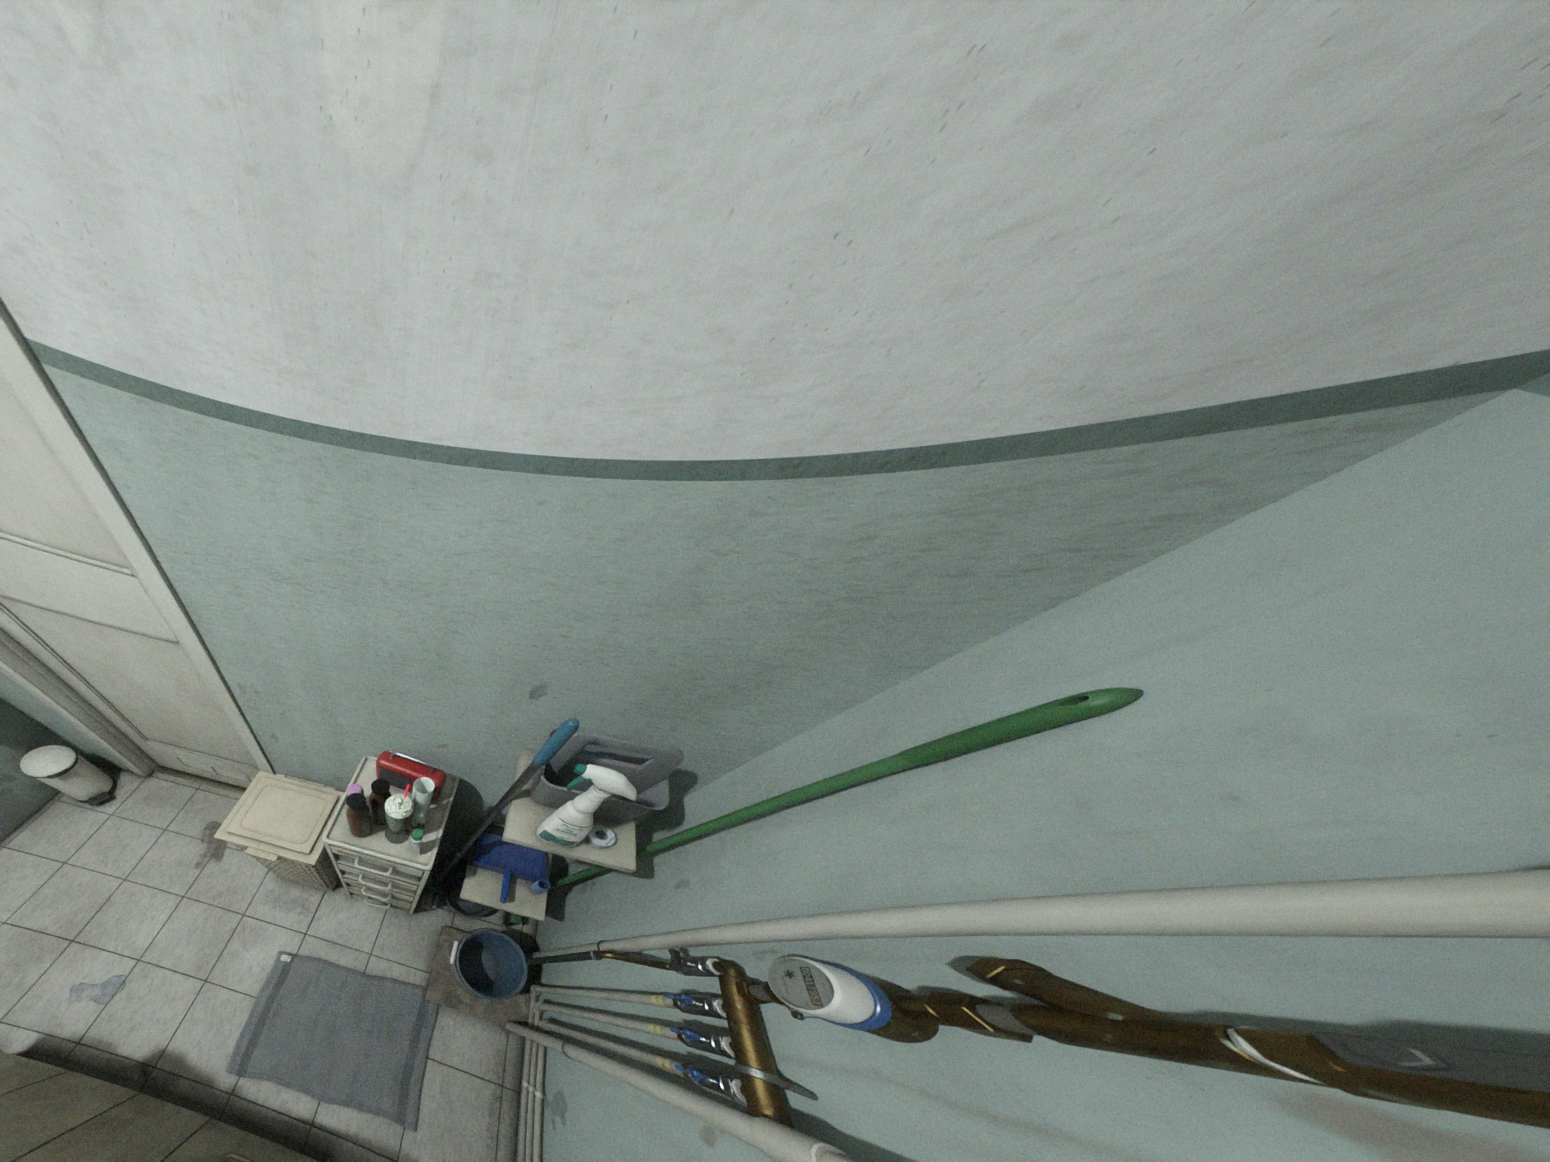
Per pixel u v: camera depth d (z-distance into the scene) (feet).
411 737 3.123
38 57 1.280
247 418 1.612
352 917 4.966
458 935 4.746
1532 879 0.879
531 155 1.111
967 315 1.164
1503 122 1.055
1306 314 1.171
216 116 1.218
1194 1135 1.110
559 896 4.541
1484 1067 0.839
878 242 1.111
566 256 1.174
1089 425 1.273
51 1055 4.160
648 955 2.687
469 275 1.227
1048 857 1.337
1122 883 1.239
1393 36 1.006
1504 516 1.168
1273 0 0.985
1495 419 1.240
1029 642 1.577
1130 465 1.324
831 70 1.017
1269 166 1.066
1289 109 1.035
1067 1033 1.094
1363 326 1.185
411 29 1.077
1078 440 1.292
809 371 1.230
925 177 1.067
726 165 1.076
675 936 2.191
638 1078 2.091
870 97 1.027
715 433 1.328
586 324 1.232
